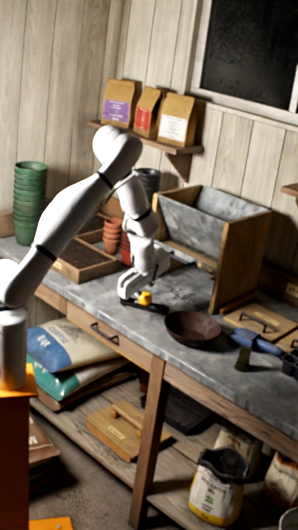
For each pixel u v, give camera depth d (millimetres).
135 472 2175
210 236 1987
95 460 2481
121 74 2516
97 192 1395
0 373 1456
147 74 2415
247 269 2068
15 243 2337
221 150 2250
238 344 1830
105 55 2453
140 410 2524
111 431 2306
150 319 1923
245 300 2100
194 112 2230
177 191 2124
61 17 2213
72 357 2394
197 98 2312
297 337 1904
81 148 2559
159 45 2335
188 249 2126
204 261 2046
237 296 2087
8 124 2234
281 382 1679
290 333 1951
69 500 2249
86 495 2287
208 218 1922
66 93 2383
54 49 2252
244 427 1661
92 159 2632
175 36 2270
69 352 2403
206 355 1766
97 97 2513
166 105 2230
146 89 2329
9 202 2382
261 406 1564
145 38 2377
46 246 1365
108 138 1409
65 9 2211
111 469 2185
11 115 2228
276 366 1755
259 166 2149
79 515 2184
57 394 2384
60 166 2510
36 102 2291
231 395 1614
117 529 2145
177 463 2248
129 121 2434
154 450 1994
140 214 1625
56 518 2137
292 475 1997
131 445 2246
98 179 1387
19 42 2123
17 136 2292
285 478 2023
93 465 2451
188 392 1787
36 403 2472
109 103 2418
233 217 2122
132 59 2452
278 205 2132
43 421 2667
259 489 2161
